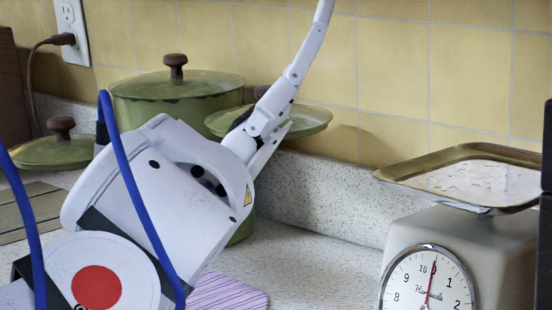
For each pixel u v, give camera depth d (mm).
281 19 1182
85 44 1459
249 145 717
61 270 580
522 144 1012
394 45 1080
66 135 1077
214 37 1272
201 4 1268
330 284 1091
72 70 1514
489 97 1020
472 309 809
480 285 811
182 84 1137
